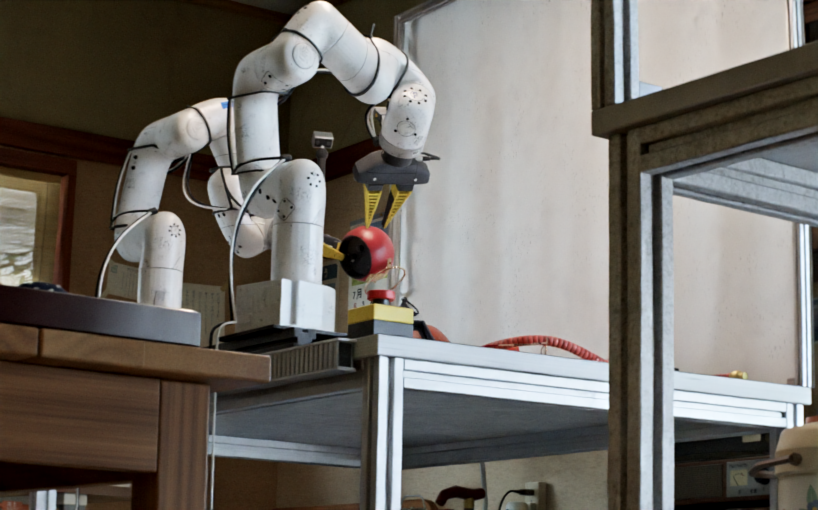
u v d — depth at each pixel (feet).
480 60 12.301
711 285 10.045
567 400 8.304
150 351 4.297
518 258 11.648
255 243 10.588
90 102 17.286
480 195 12.096
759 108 4.279
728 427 9.526
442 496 12.855
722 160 4.474
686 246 10.318
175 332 4.390
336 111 17.905
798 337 9.330
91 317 4.253
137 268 17.321
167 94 17.826
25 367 4.211
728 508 11.416
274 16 18.654
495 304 11.836
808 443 7.460
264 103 9.274
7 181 16.667
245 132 9.241
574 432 10.612
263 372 4.480
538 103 11.673
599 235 10.997
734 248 9.942
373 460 7.645
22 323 4.139
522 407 9.569
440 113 12.650
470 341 11.959
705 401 8.836
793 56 4.158
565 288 11.189
